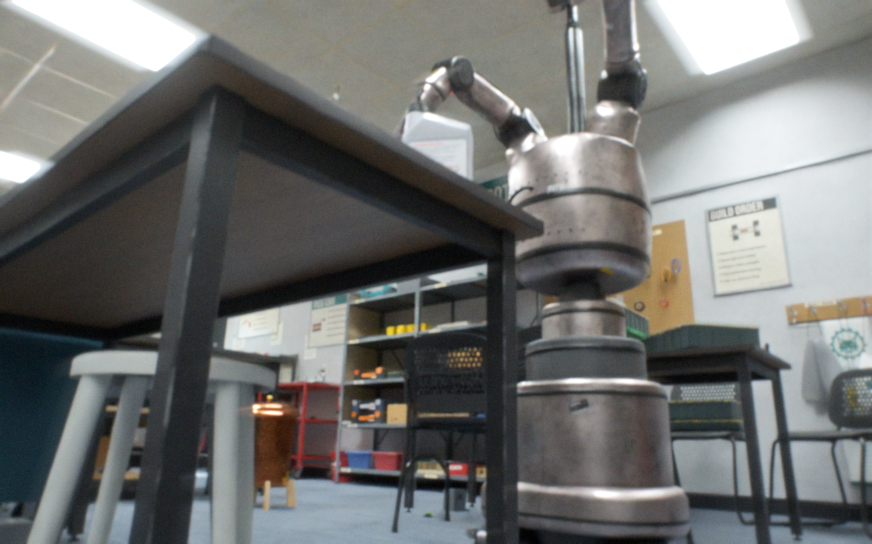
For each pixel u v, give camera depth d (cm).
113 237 116.3
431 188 90.3
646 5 351.4
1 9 370.9
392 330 533.2
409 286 528.1
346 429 602.1
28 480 198.5
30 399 202.7
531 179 155.9
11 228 112.9
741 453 365.5
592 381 134.5
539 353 147.8
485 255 107.5
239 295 159.6
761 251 384.4
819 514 332.9
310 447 631.9
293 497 324.5
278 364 406.4
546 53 397.4
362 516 288.8
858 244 350.8
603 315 147.7
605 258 144.9
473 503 374.7
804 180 378.0
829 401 314.2
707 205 415.2
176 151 70.1
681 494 127.2
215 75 63.7
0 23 383.5
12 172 599.0
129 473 333.8
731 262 395.1
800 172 380.6
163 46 399.8
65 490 76.7
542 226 107.8
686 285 409.6
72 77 438.4
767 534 205.9
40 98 467.0
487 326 102.6
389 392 574.8
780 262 375.5
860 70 371.8
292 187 91.3
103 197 84.2
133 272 140.5
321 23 375.1
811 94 387.2
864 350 327.4
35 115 492.1
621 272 149.0
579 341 141.8
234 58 62.2
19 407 199.9
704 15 357.0
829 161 371.2
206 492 375.3
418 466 470.4
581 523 123.0
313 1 356.4
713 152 421.1
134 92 69.7
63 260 132.5
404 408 497.6
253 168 85.3
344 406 548.1
